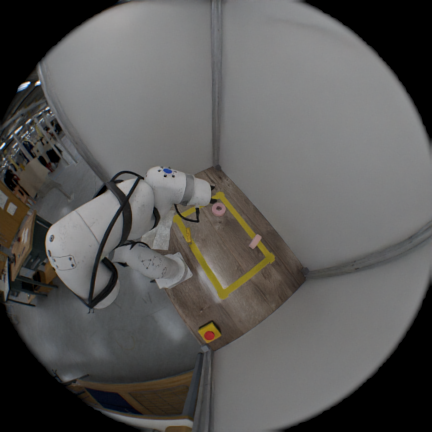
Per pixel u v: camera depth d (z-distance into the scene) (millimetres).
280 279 534
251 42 174
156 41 166
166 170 266
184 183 280
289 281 525
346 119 154
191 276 550
